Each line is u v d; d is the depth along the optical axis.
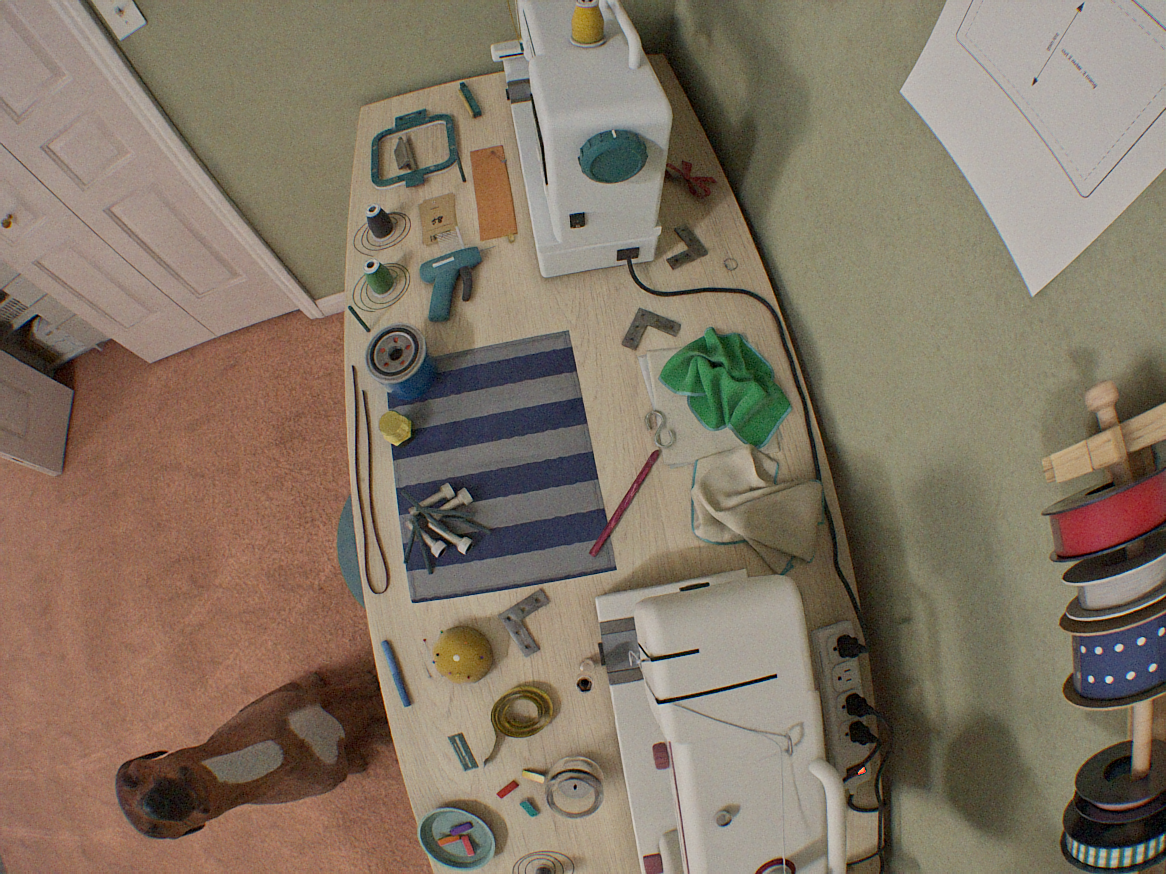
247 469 1.438
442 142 0.818
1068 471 0.190
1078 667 0.165
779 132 0.604
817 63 0.455
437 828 0.538
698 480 0.657
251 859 1.082
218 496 1.416
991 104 0.250
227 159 0.865
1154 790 0.101
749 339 0.709
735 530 0.625
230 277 1.293
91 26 0.381
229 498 1.414
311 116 0.855
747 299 0.725
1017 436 0.329
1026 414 0.314
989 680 0.368
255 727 0.740
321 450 1.452
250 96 0.739
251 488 1.423
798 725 0.317
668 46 0.884
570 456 0.668
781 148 0.615
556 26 0.507
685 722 0.320
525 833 0.541
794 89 0.526
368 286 0.740
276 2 0.563
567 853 0.533
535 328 0.716
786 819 0.296
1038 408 0.299
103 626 1.280
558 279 0.735
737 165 0.775
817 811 0.297
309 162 0.976
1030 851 0.247
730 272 0.737
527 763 0.569
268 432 1.469
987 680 0.371
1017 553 0.337
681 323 0.716
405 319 0.723
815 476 0.658
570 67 0.480
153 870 1.002
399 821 1.165
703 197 0.762
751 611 0.340
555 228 0.627
